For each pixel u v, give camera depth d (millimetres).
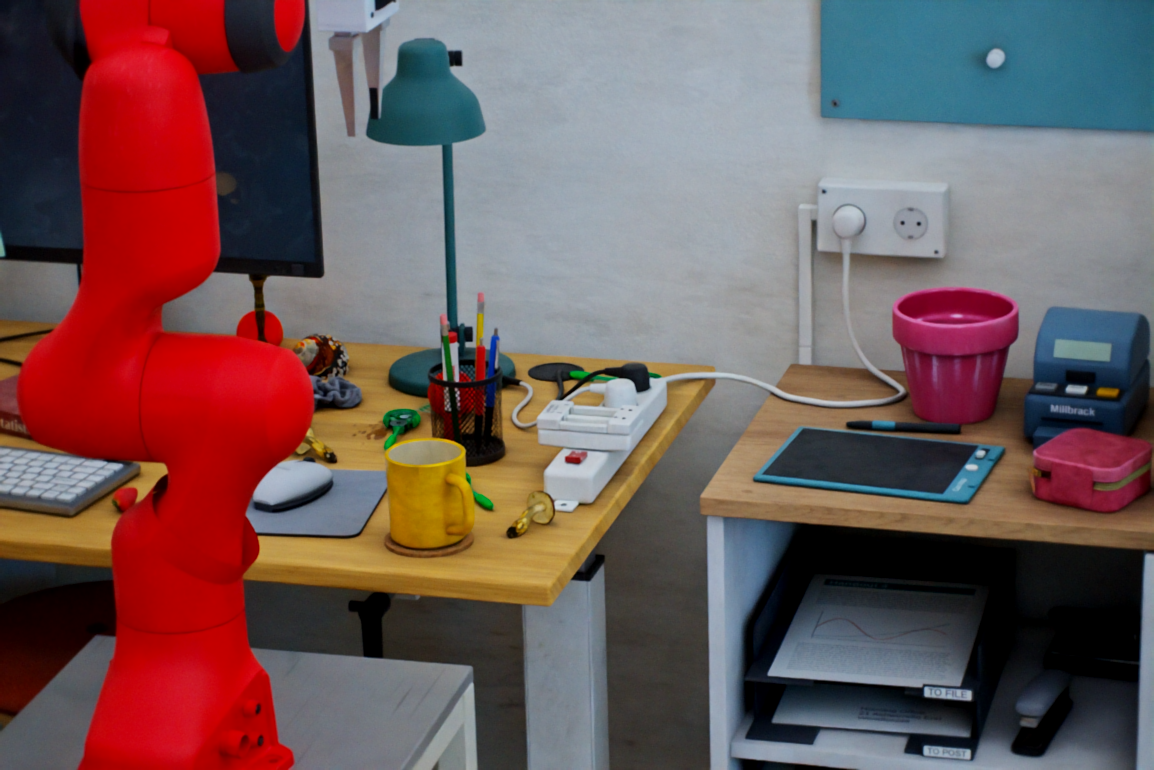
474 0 3624
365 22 2953
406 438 3427
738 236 3627
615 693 3874
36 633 3481
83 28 2502
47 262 3540
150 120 2442
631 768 3903
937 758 3300
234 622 2611
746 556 3368
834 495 3222
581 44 3604
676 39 3569
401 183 3728
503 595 3030
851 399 3510
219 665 2597
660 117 3606
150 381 2517
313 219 3425
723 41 3554
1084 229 3506
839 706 3418
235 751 2577
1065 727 3363
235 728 2607
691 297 3670
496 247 3720
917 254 3537
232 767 2609
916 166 3538
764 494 3230
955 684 3299
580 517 3182
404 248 3755
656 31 3573
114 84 2439
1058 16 3422
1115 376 3331
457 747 2844
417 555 3088
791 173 3583
